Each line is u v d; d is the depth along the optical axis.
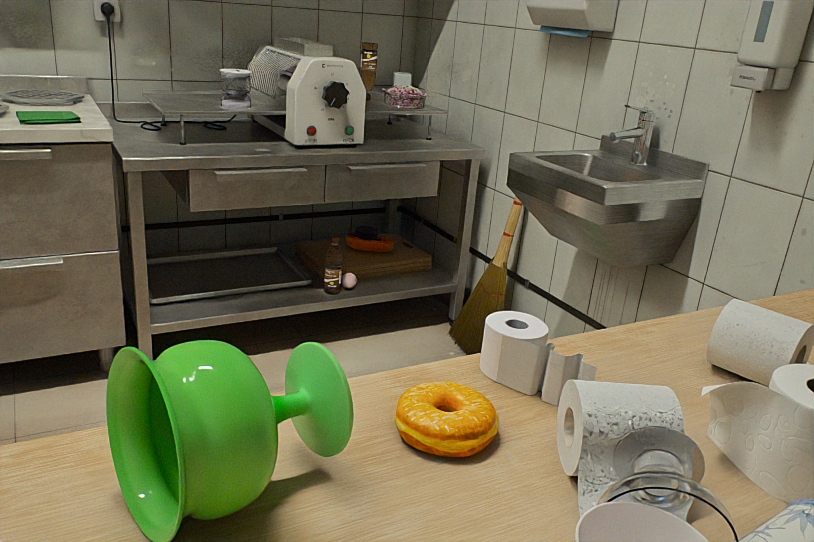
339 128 2.387
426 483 0.622
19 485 0.578
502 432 0.707
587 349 0.900
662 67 1.940
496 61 2.606
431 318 2.971
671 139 1.939
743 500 0.635
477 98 2.740
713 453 0.702
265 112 2.341
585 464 0.606
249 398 0.511
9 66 2.420
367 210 3.304
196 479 0.489
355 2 2.921
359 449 0.661
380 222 3.368
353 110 2.387
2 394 2.186
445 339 2.794
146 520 0.540
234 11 2.707
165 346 2.558
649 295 2.070
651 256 1.921
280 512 0.573
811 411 0.604
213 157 2.162
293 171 2.279
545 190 1.891
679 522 0.487
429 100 3.063
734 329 0.831
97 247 2.115
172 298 2.418
